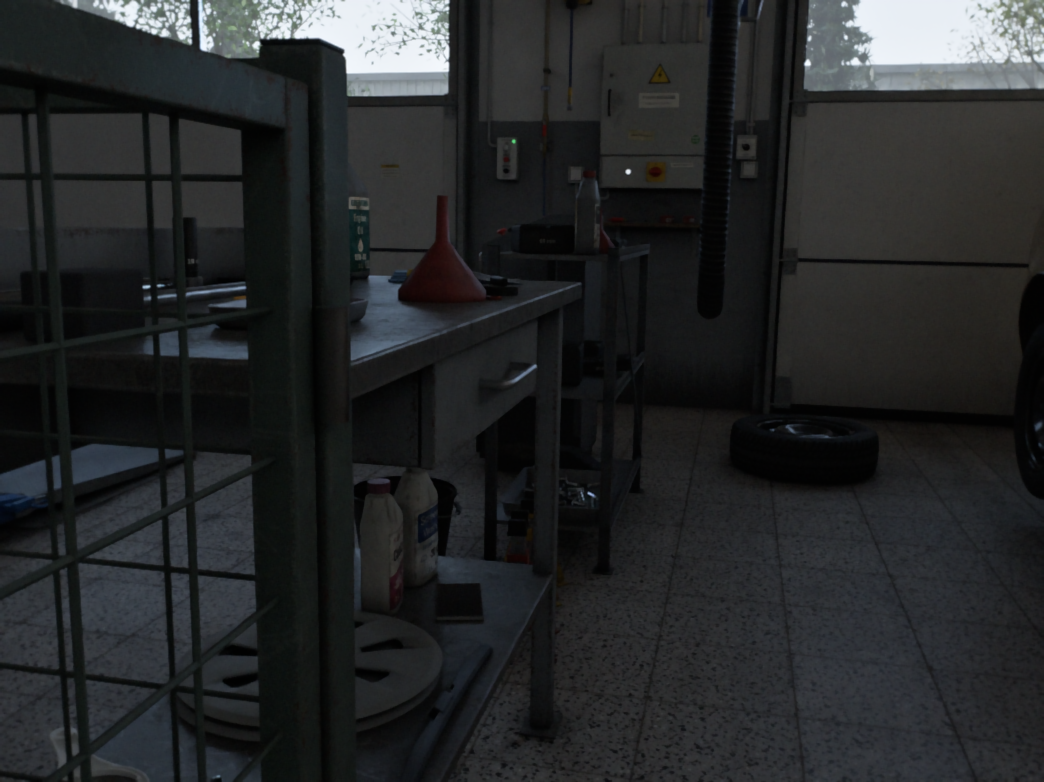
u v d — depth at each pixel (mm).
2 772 619
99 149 5662
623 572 2720
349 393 505
